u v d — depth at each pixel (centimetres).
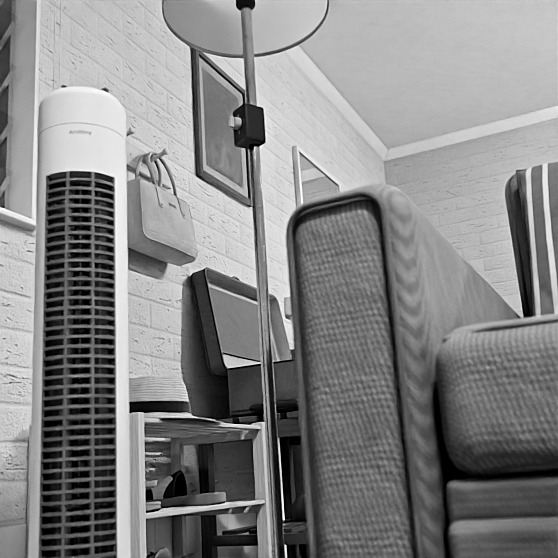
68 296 100.3
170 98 254.7
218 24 171.2
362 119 447.9
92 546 92.7
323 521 66.3
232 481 248.4
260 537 199.0
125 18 237.6
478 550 58.8
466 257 458.4
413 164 487.3
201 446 225.7
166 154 227.7
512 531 58.1
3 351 167.4
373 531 63.9
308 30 165.5
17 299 174.0
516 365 60.9
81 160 105.8
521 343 61.2
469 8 346.2
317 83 394.8
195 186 260.0
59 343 101.1
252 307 276.5
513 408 60.4
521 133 459.2
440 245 80.3
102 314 104.8
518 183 130.0
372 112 440.0
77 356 98.3
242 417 221.1
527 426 59.6
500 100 436.0
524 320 63.3
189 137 262.1
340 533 65.2
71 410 99.3
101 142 107.9
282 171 334.4
